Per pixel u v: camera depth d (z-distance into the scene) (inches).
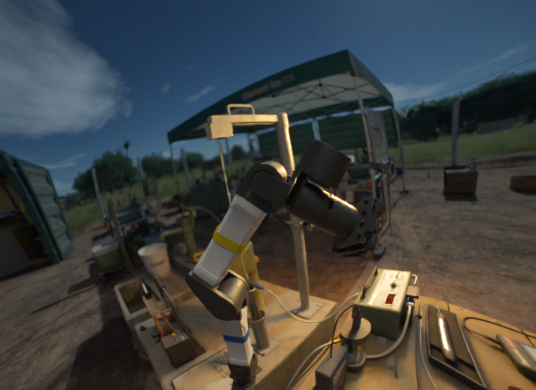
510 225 76.34
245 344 17.09
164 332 30.69
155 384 39.48
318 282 77.50
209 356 30.66
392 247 85.72
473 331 19.68
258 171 12.66
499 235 70.45
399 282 23.93
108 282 96.17
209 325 39.98
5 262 128.01
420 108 1348.33
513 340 18.42
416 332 20.84
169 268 69.46
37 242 152.47
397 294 21.82
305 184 12.79
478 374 16.28
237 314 14.98
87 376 44.44
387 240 93.76
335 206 12.61
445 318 20.74
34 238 151.27
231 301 14.88
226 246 14.51
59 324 65.42
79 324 63.32
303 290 38.87
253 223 13.55
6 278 123.93
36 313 75.46
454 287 50.07
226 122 25.87
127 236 143.09
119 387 40.27
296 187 13.28
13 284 111.39
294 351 30.32
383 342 20.22
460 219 88.53
